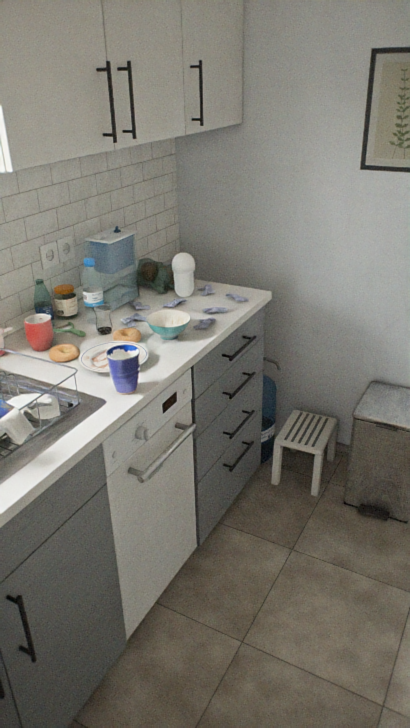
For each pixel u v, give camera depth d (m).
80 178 2.013
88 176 2.047
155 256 2.535
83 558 1.436
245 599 2.010
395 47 1.930
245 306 2.032
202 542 2.110
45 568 1.306
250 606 1.983
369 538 2.253
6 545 1.175
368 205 2.210
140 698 1.703
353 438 2.268
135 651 1.840
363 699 1.686
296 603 1.990
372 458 2.262
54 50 1.373
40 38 1.329
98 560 1.500
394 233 2.206
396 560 2.151
